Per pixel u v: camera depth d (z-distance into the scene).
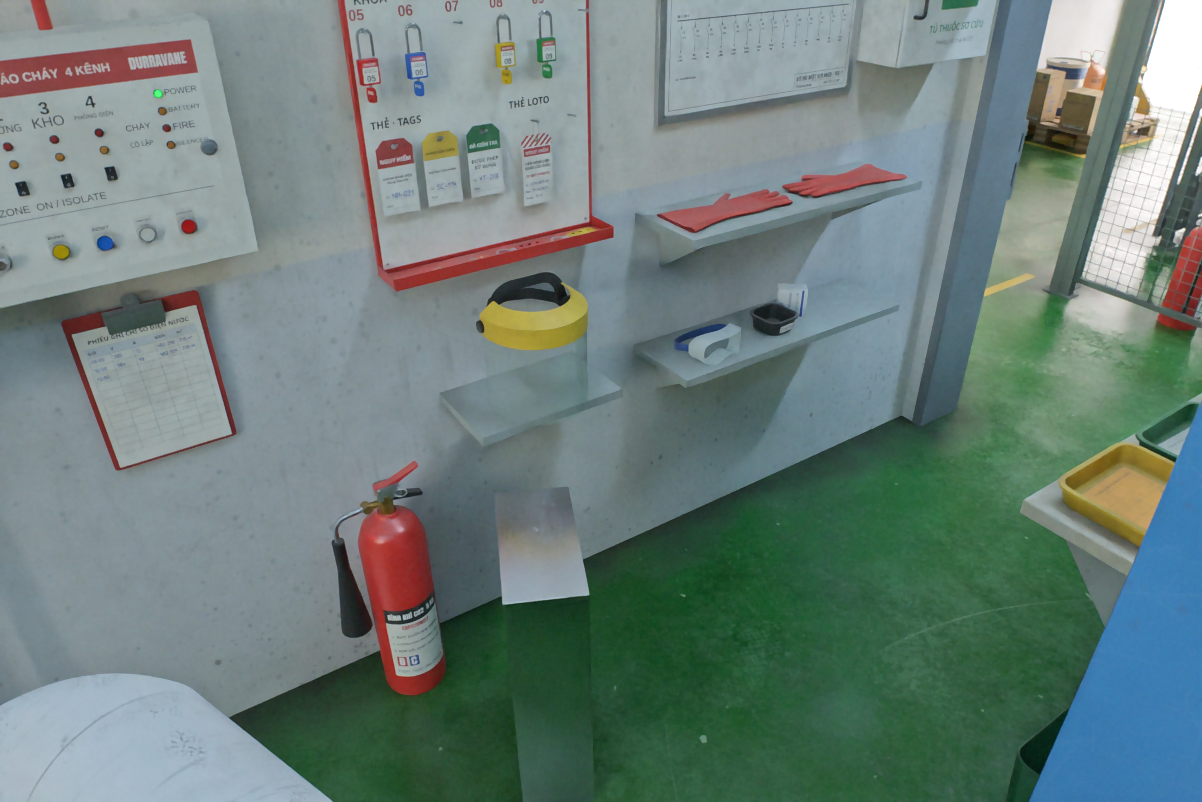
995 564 2.482
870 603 2.356
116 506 1.665
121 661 1.819
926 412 3.087
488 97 1.711
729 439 2.657
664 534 2.612
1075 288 4.123
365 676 2.153
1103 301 4.008
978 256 2.828
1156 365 3.480
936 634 2.256
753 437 2.722
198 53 1.308
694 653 2.211
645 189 2.049
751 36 2.005
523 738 1.709
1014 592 2.383
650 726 2.021
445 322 1.903
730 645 2.233
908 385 3.101
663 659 2.195
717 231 1.950
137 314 1.504
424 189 1.722
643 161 2.010
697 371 2.130
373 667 2.178
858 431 3.054
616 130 1.930
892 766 1.920
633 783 1.893
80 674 1.778
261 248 1.605
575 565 1.593
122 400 1.566
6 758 0.429
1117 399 3.256
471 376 2.007
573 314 1.774
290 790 0.414
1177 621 0.561
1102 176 3.739
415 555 1.899
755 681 2.132
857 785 1.881
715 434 2.608
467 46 1.640
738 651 2.215
